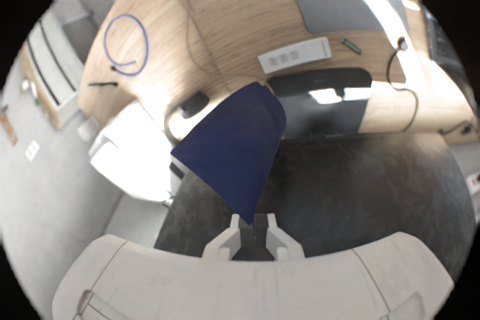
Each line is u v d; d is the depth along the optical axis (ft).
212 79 0.869
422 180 0.265
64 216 1.512
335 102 0.737
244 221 0.298
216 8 0.477
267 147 0.392
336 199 0.436
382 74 0.478
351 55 0.499
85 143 2.197
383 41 0.318
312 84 0.702
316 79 0.669
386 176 0.379
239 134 0.368
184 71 0.842
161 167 1.339
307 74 0.664
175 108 1.046
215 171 0.318
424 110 0.420
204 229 0.565
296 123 0.953
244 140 0.363
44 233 0.886
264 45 0.627
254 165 0.344
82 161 2.124
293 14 0.437
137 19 0.485
